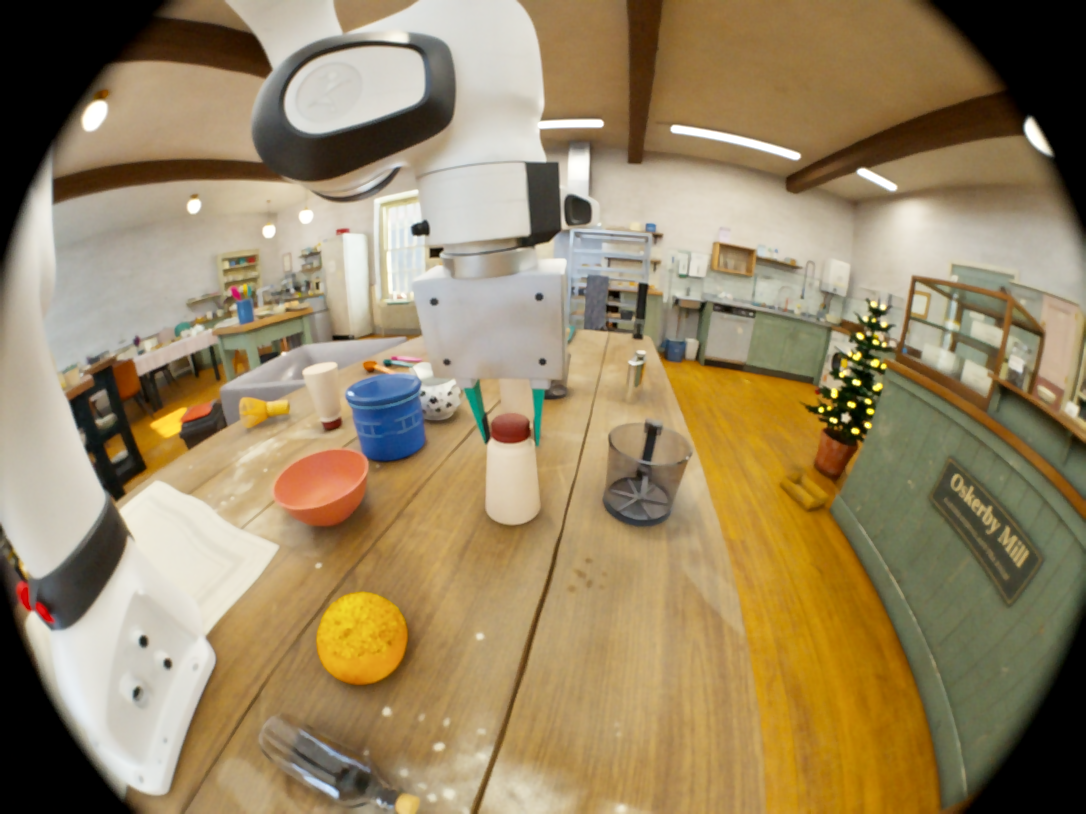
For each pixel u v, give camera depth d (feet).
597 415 1.931
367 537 0.977
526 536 1.048
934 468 2.371
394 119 0.335
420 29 0.268
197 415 3.847
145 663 0.225
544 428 1.757
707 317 12.746
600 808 0.338
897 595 2.485
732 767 0.372
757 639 2.819
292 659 0.539
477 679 0.604
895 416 3.287
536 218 0.585
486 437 1.058
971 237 3.327
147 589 0.327
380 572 0.856
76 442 0.207
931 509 2.307
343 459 1.160
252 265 15.217
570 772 0.414
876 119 3.294
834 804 0.788
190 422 3.756
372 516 1.072
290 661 0.532
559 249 14.238
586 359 3.075
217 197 8.906
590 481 1.339
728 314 12.110
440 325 0.757
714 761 0.396
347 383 2.348
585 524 1.108
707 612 0.766
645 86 5.431
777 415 8.763
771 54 3.125
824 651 2.434
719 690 0.553
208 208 9.614
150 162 2.932
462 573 0.892
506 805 0.343
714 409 8.926
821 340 11.374
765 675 2.391
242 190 9.610
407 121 0.351
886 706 1.452
